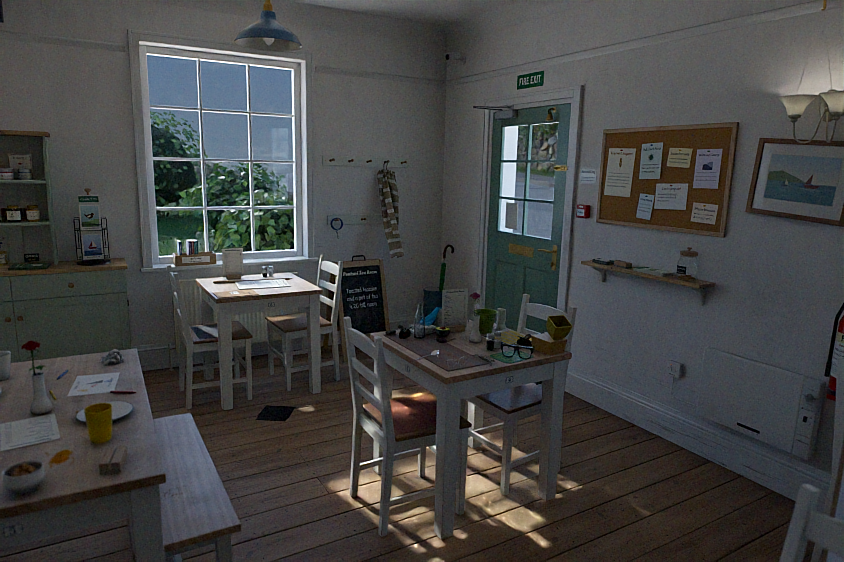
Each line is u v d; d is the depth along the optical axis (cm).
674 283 315.8
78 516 145.3
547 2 400.3
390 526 253.5
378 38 483.4
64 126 382.8
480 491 283.2
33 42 366.1
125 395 202.1
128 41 390.3
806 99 251.2
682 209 322.5
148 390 397.9
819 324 266.6
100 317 382.9
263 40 275.0
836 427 218.9
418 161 523.7
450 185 530.5
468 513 264.6
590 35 372.9
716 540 248.6
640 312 355.3
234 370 417.8
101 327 384.3
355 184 496.5
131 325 425.9
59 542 236.6
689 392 329.4
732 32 291.7
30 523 140.0
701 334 320.1
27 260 380.7
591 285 388.9
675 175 325.4
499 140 463.4
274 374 435.0
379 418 257.5
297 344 493.3
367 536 246.2
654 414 349.1
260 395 394.7
